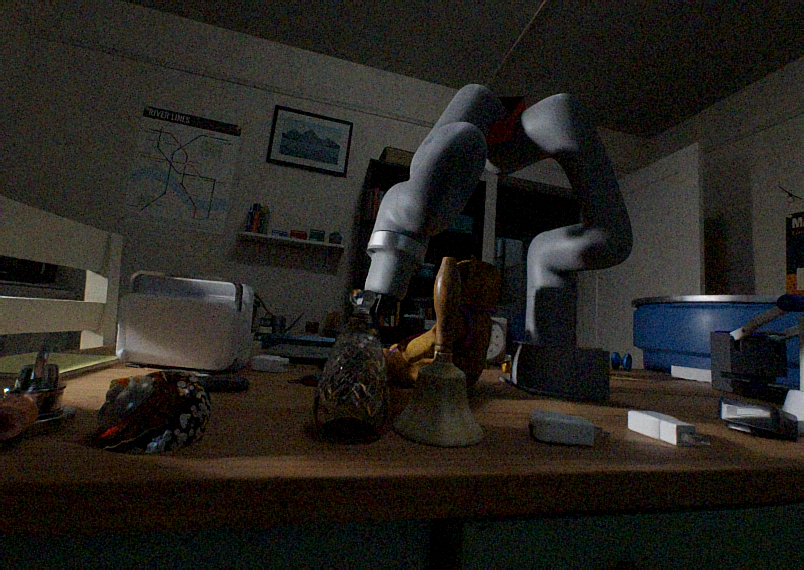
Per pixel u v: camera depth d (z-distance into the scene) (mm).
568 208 4006
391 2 1969
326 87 2395
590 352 524
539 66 2340
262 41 2320
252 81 2254
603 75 2369
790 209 2055
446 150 394
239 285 457
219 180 2162
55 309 519
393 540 243
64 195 1957
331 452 229
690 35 2011
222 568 216
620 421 388
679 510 254
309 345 770
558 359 519
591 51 2180
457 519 220
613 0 1844
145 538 208
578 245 515
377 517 200
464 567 208
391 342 2275
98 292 613
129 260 2000
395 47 2292
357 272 2018
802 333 423
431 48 2272
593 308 2615
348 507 196
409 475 207
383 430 284
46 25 2022
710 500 258
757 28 1924
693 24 1941
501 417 360
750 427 372
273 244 2203
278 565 224
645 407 484
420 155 455
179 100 2156
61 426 225
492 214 2585
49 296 1653
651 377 903
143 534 208
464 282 472
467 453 250
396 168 2135
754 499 268
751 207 2250
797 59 2092
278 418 290
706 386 810
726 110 2470
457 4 1944
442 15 2022
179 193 2099
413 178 389
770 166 2177
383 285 399
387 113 2465
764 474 273
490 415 364
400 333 2296
